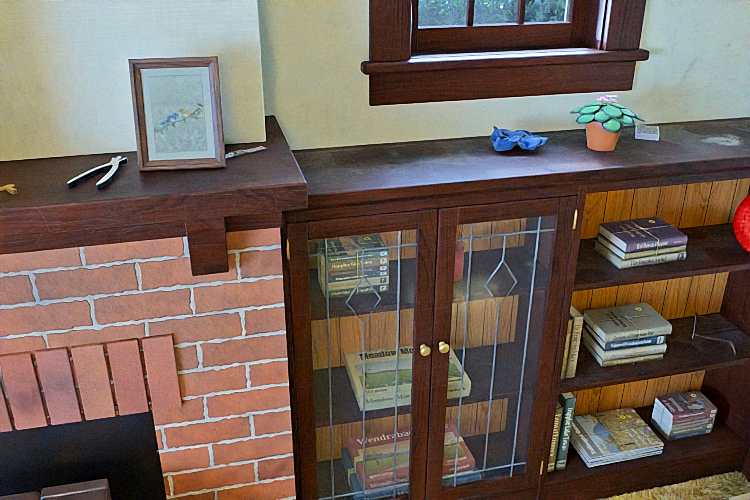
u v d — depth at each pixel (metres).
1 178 1.532
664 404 2.566
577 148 2.034
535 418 2.237
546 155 1.980
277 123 1.892
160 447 1.824
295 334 1.904
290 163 1.616
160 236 1.569
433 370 2.063
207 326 1.711
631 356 2.313
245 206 1.501
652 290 2.499
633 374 2.280
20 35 1.528
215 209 1.489
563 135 2.141
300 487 2.140
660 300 2.527
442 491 2.275
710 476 2.576
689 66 2.204
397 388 2.070
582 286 2.069
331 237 1.811
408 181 1.801
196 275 1.612
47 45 1.549
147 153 1.560
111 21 1.559
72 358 1.663
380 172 1.857
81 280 1.589
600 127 1.970
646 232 2.186
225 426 1.844
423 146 2.045
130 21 1.568
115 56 1.591
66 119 1.622
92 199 1.428
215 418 1.826
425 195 1.798
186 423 1.812
